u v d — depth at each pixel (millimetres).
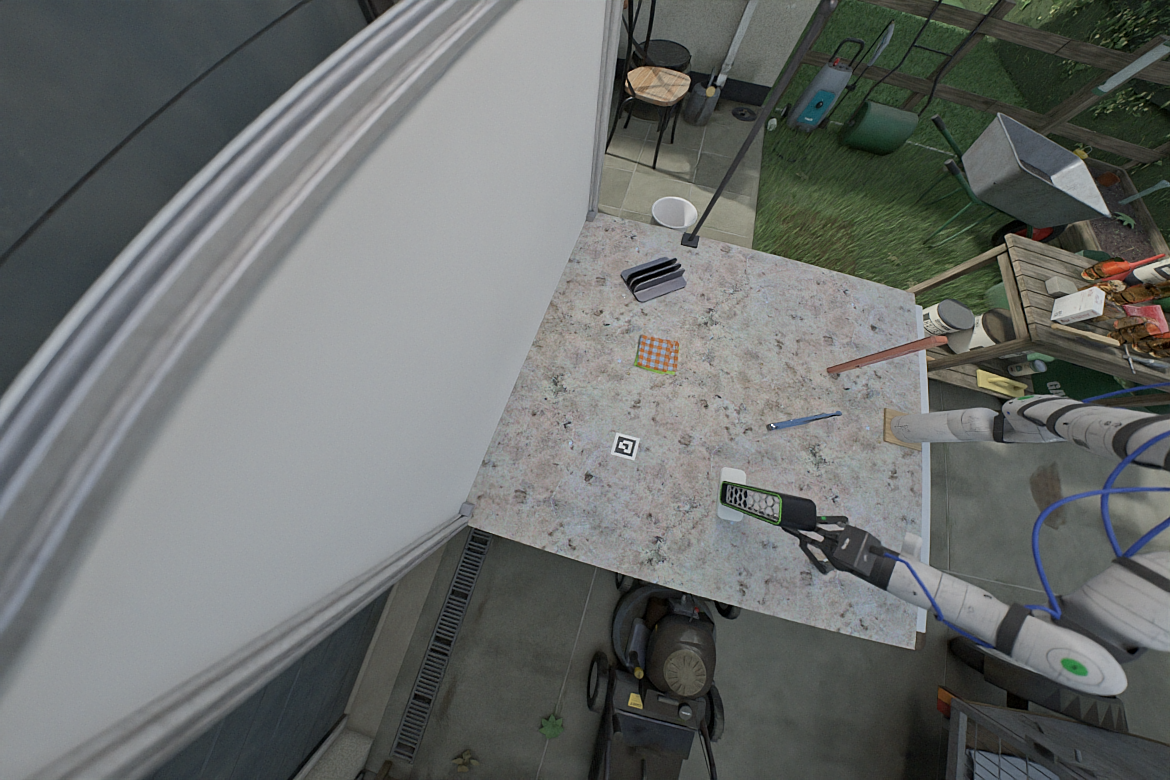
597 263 973
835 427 811
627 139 2202
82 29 214
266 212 135
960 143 2356
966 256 1903
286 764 800
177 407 140
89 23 216
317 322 205
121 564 131
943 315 1303
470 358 486
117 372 99
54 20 201
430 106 230
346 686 1069
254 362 172
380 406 304
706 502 746
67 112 224
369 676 1153
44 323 252
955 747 791
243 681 191
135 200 290
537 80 376
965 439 645
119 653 135
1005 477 1443
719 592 681
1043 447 1496
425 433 419
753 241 1890
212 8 284
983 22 1523
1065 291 894
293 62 382
